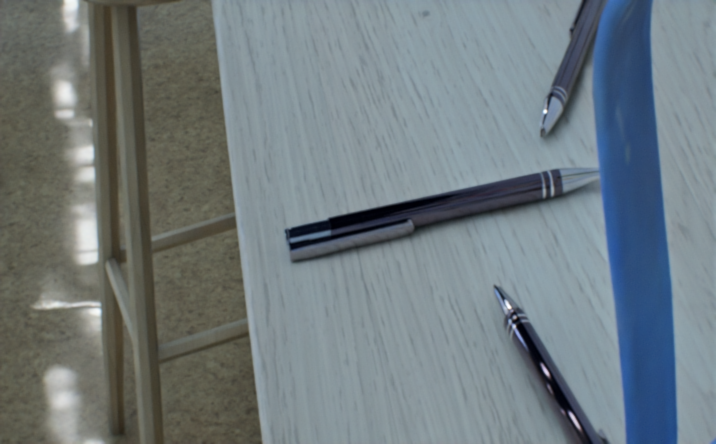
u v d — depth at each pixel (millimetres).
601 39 294
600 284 641
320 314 641
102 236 2149
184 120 2961
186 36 3213
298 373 614
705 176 693
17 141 2958
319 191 709
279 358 622
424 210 676
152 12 3308
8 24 3331
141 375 1998
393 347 621
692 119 729
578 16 807
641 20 304
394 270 660
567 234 669
